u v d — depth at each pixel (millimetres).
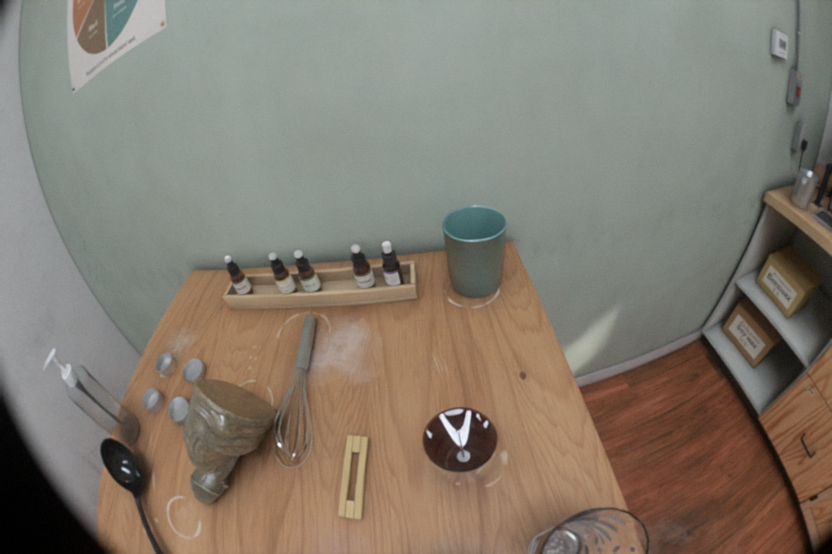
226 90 438
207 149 480
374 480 255
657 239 771
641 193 681
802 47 516
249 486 210
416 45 467
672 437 820
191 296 508
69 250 479
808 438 330
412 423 329
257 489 210
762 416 628
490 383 380
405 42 462
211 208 539
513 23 468
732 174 710
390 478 260
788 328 671
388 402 356
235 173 515
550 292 794
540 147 587
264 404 306
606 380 1149
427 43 468
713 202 748
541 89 531
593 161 618
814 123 683
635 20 479
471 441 301
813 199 678
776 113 629
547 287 782
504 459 280
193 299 501
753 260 936
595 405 1052
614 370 1129
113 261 545
